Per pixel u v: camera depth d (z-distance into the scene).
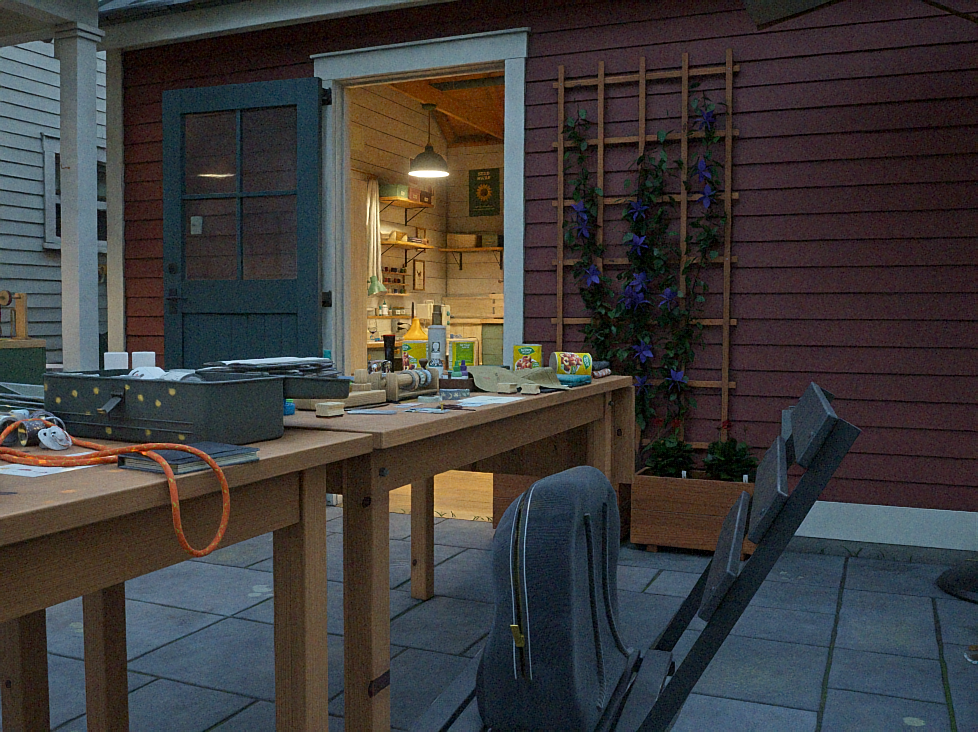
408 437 1.493
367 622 1.505
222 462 1.081
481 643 2.597
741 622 2.778
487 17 4.061
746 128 3.641
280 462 1.178
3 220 6.352
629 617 2.825
